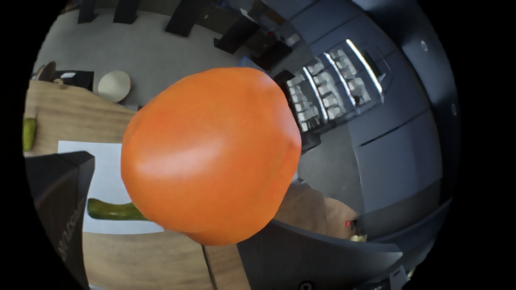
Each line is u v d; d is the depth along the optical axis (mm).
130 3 878
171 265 187
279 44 2189
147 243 183
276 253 55
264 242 62
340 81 1933
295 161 62
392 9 387
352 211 958
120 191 192
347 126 1673
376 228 1086
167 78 1399
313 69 1792
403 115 995
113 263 108
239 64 1877
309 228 485
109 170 190
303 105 1911
